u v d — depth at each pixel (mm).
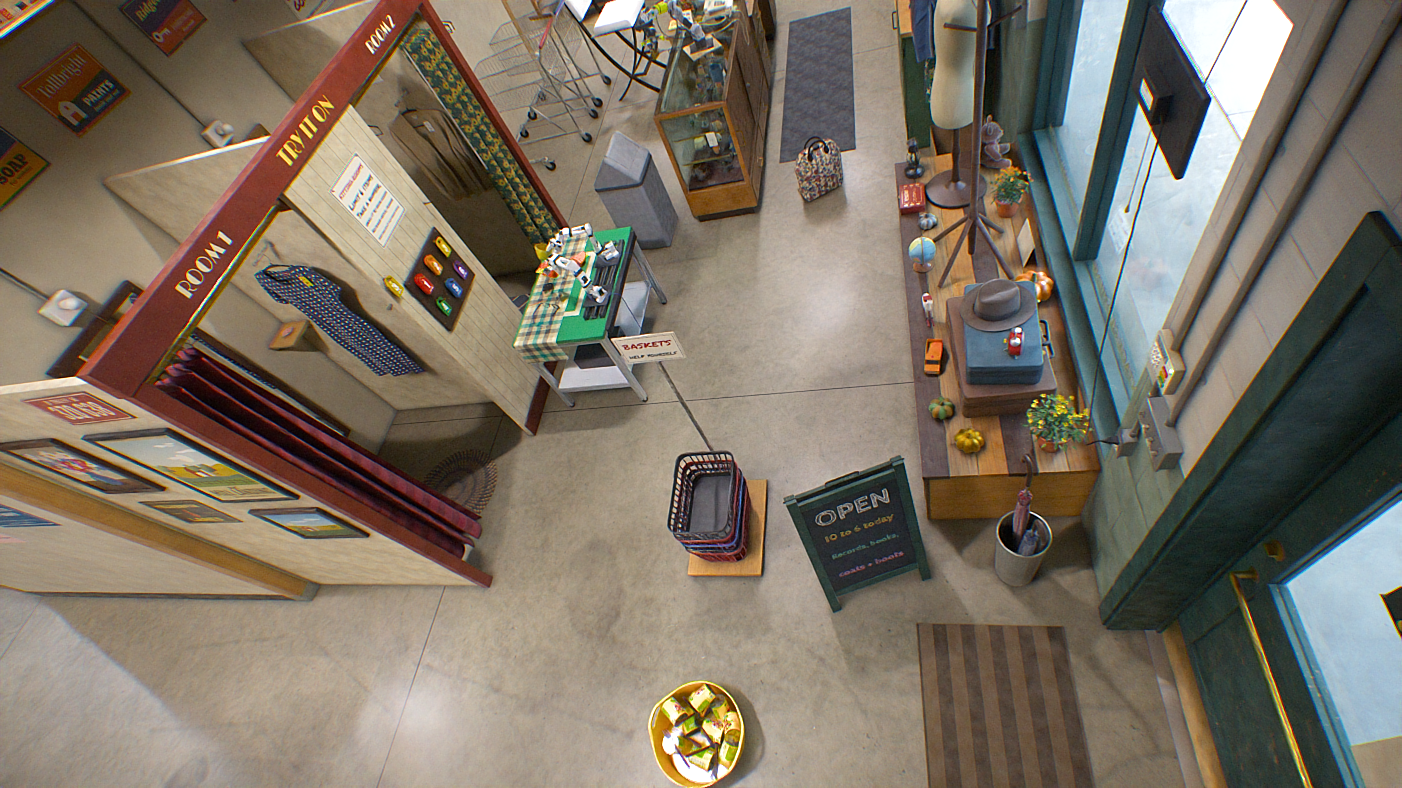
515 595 3591
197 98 3555
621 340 2525
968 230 3162
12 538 3375
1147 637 2637
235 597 4107
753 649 3057
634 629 3281
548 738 3093
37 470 2752
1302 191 1164
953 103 3111
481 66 6101
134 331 2070
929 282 3378
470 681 3375
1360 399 1238
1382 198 986
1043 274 3076
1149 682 2551
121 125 3192
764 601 3173
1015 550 2828
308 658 3744
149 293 2135
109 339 2031
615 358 3744
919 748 2644
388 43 3240
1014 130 3790
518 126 6632
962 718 2657
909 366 3710
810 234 4575
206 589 4006
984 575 2952
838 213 4616
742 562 3268
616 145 4430
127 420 2239
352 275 3502
